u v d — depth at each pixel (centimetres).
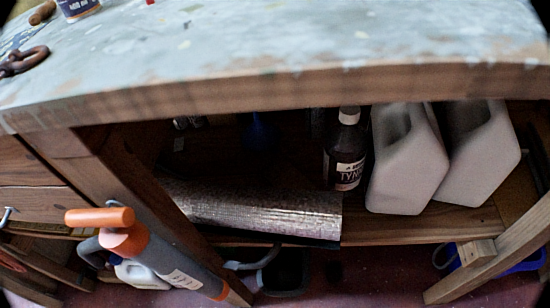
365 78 17.7
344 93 18.8
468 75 16.8
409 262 97.1
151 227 40.7
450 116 50.1
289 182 62.6
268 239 53.8
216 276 57.9
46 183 33.6
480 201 51.3
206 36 22.6
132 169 32.8
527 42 16.8
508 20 19.2
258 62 18.5
